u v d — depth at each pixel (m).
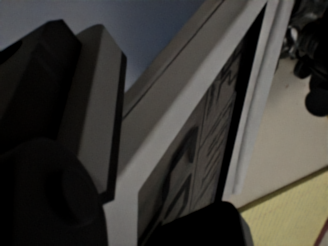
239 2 0.092
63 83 0.061
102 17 0.134
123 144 0.064
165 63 0.077
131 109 0.069
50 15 0.134
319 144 0.573
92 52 0.067
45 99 0.054
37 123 0.050
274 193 0.571
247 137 0.156
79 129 0.051
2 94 0.051
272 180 0.554
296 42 0.280
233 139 0.144
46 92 0.055
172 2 0.130
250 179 0.520
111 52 0.071
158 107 0.069
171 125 0.072
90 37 0.073
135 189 0.066
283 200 0.588
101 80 0.062
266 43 0.131
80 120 0.052
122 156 0.062
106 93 0.061
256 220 0.575
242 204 0.544
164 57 0.086
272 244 0.656
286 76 0.440
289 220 0.640
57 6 0.132
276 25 0.128
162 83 0.073
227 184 0.165
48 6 0.132
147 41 0.140
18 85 0.050
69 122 0.054
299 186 0.592
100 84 0.061
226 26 0.086
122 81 0.069
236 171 0.174
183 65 0.077
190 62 0.077
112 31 0.138
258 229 0.595
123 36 0.139
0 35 0.139
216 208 0.100
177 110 0.072
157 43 0.140
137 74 0.149
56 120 0.054
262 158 0.507
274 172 0.545
